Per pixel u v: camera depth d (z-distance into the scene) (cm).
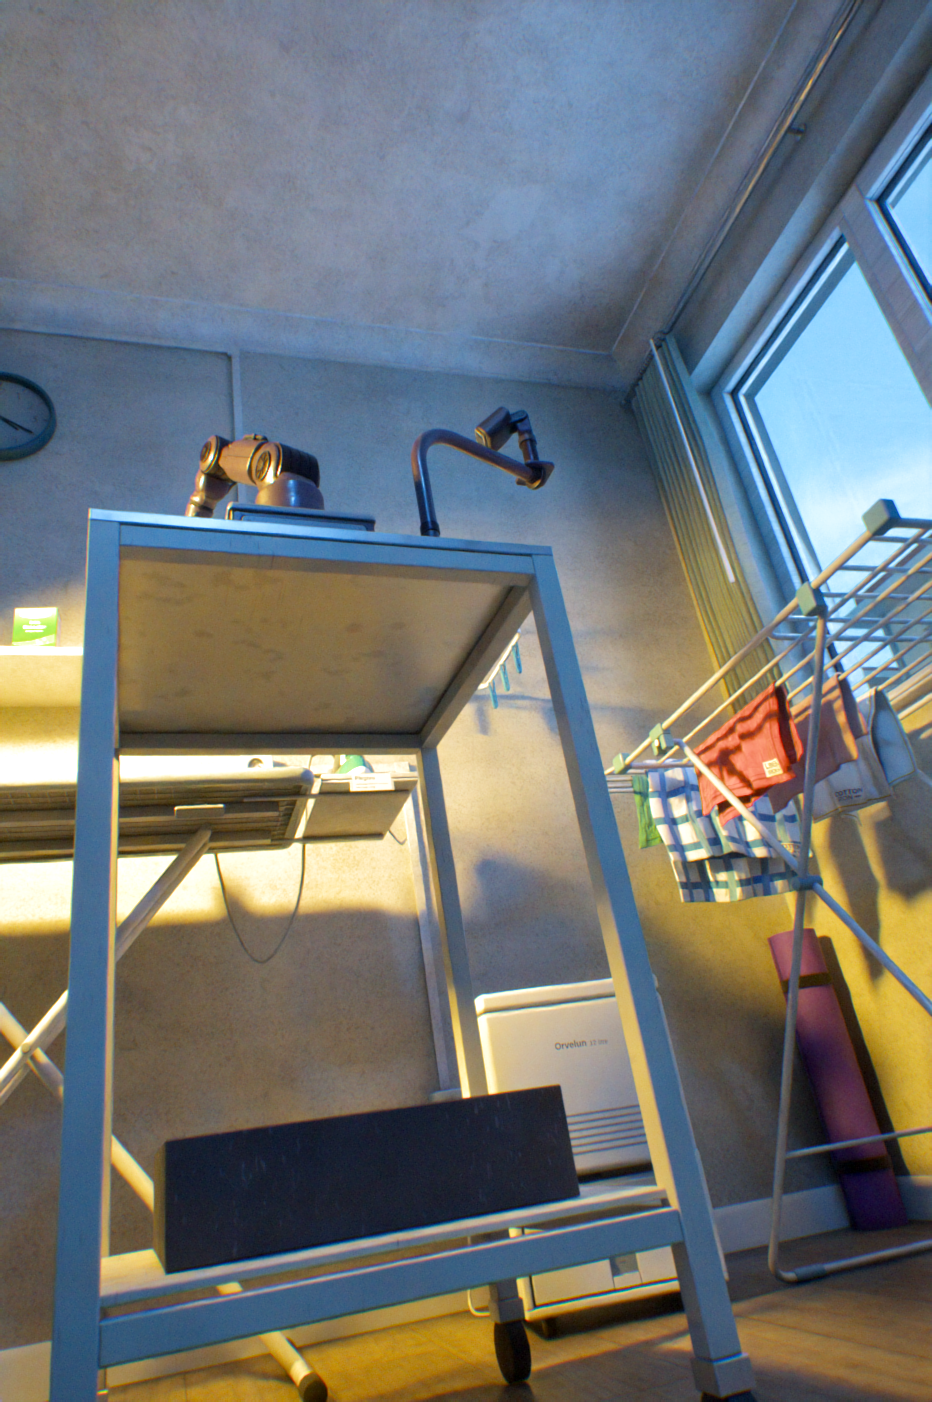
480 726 230.8
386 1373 129.3
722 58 223.5
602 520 277.3
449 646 128.0
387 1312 164.7
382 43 209.5
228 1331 65.2
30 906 182.3
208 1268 72.8
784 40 220.5
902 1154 194.2
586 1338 131.3
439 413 280.5
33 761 196.3
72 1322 62.6
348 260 258.4
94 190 230.3
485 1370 122.2
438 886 141.6
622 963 88.7
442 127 228.7
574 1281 137.2
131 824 164.8
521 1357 112.6
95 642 87.3
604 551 271.4
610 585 265.5
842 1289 136.6
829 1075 198.0
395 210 246.9
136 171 227.5
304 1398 115.7
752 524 256.6
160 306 261.5
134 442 244.1
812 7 214.1
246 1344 157.0
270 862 199.7
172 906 189.7
